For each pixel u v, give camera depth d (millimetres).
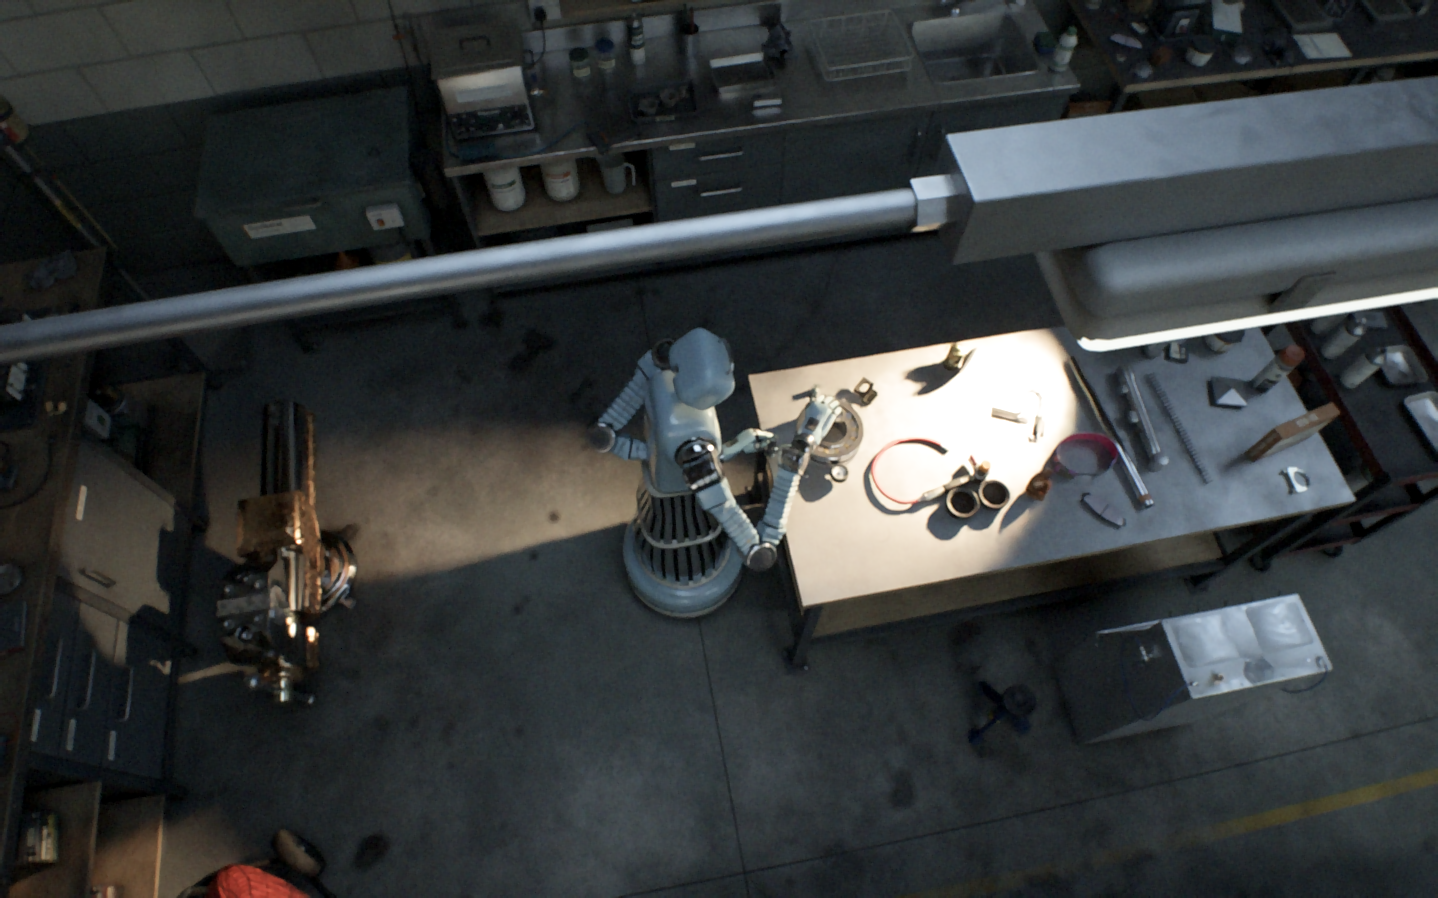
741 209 3694
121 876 2749
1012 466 2636
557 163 3462
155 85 3283
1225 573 3372
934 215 450
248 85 3365
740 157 3428
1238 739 3077
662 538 2834
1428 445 2716
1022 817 2966
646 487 2544
